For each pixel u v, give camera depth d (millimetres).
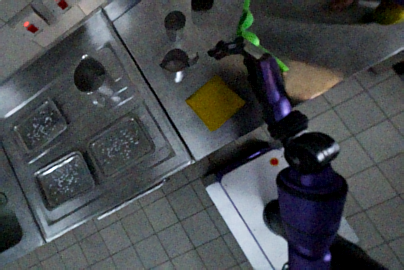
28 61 919
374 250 1390
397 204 1373
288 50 770
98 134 914
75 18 844
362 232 1410
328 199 545
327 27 744
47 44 892
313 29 754
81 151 955
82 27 878
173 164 850
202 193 1659
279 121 584
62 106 989
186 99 834
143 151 884
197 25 849
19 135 1033
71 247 1902
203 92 819
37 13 711
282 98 579
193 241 1659
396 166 1382
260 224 1309
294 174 594
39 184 980
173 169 848
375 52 708
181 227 1685
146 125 890
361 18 722
